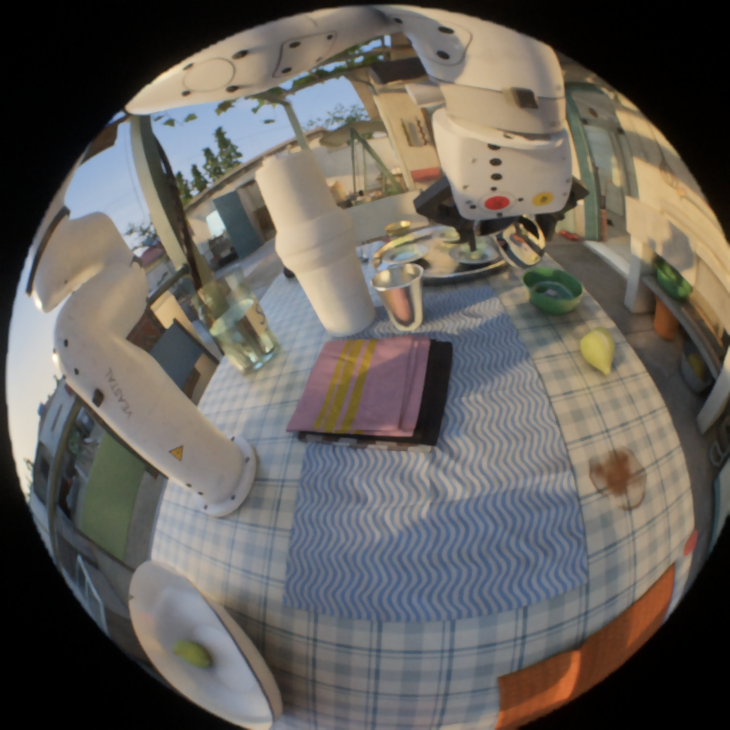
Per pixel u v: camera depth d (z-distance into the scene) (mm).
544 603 119
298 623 158
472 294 420
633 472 155
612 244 1853
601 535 136
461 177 128
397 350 355
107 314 128
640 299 1053
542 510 180
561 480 189
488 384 291
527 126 62
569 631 83
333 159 4850
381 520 223
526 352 304
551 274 346
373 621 154
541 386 265
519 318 351
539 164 98
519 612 123
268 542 229
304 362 423
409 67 83
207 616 149
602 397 225
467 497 214
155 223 681
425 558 187
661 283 765
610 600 81
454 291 440
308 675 108
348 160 4888
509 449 232
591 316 308
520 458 221
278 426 343
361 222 1081
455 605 148
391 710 66
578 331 299
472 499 211
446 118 95
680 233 333
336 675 109
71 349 88
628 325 1114
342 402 319
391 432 269
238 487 276
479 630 124
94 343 112
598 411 217
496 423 255
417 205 181
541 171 105
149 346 679
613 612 67
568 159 86
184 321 1081
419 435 261
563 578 127
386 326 422
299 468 288
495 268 442
